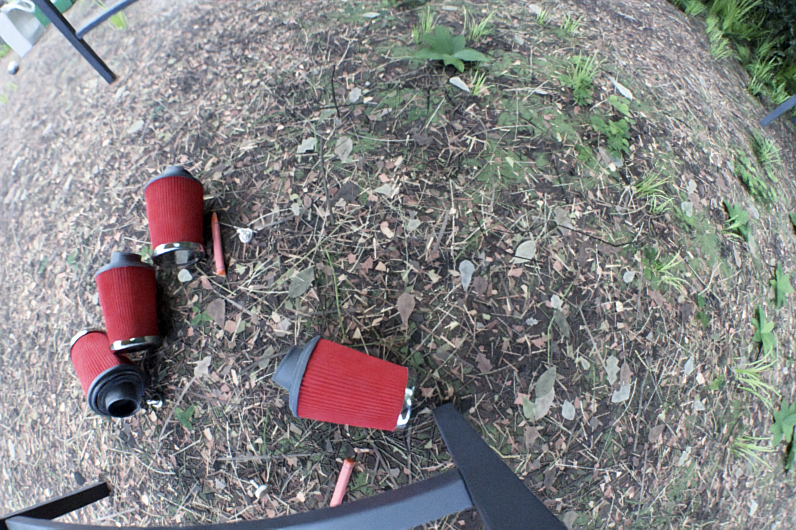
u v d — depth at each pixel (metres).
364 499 0.149
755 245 0.373
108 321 0.260
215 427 0.301
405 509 0.134
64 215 0.377
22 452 0.254
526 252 0.360
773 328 0.327
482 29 0.484
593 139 0.411
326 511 0.143
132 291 0.281
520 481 0.113
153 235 0.290
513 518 0.088
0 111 0.553
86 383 0.230
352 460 0.295
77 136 0.434
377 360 0.279
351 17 0.492
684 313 0.341
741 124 0.473
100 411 0.238
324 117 0.414
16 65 0.647
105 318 0.262
